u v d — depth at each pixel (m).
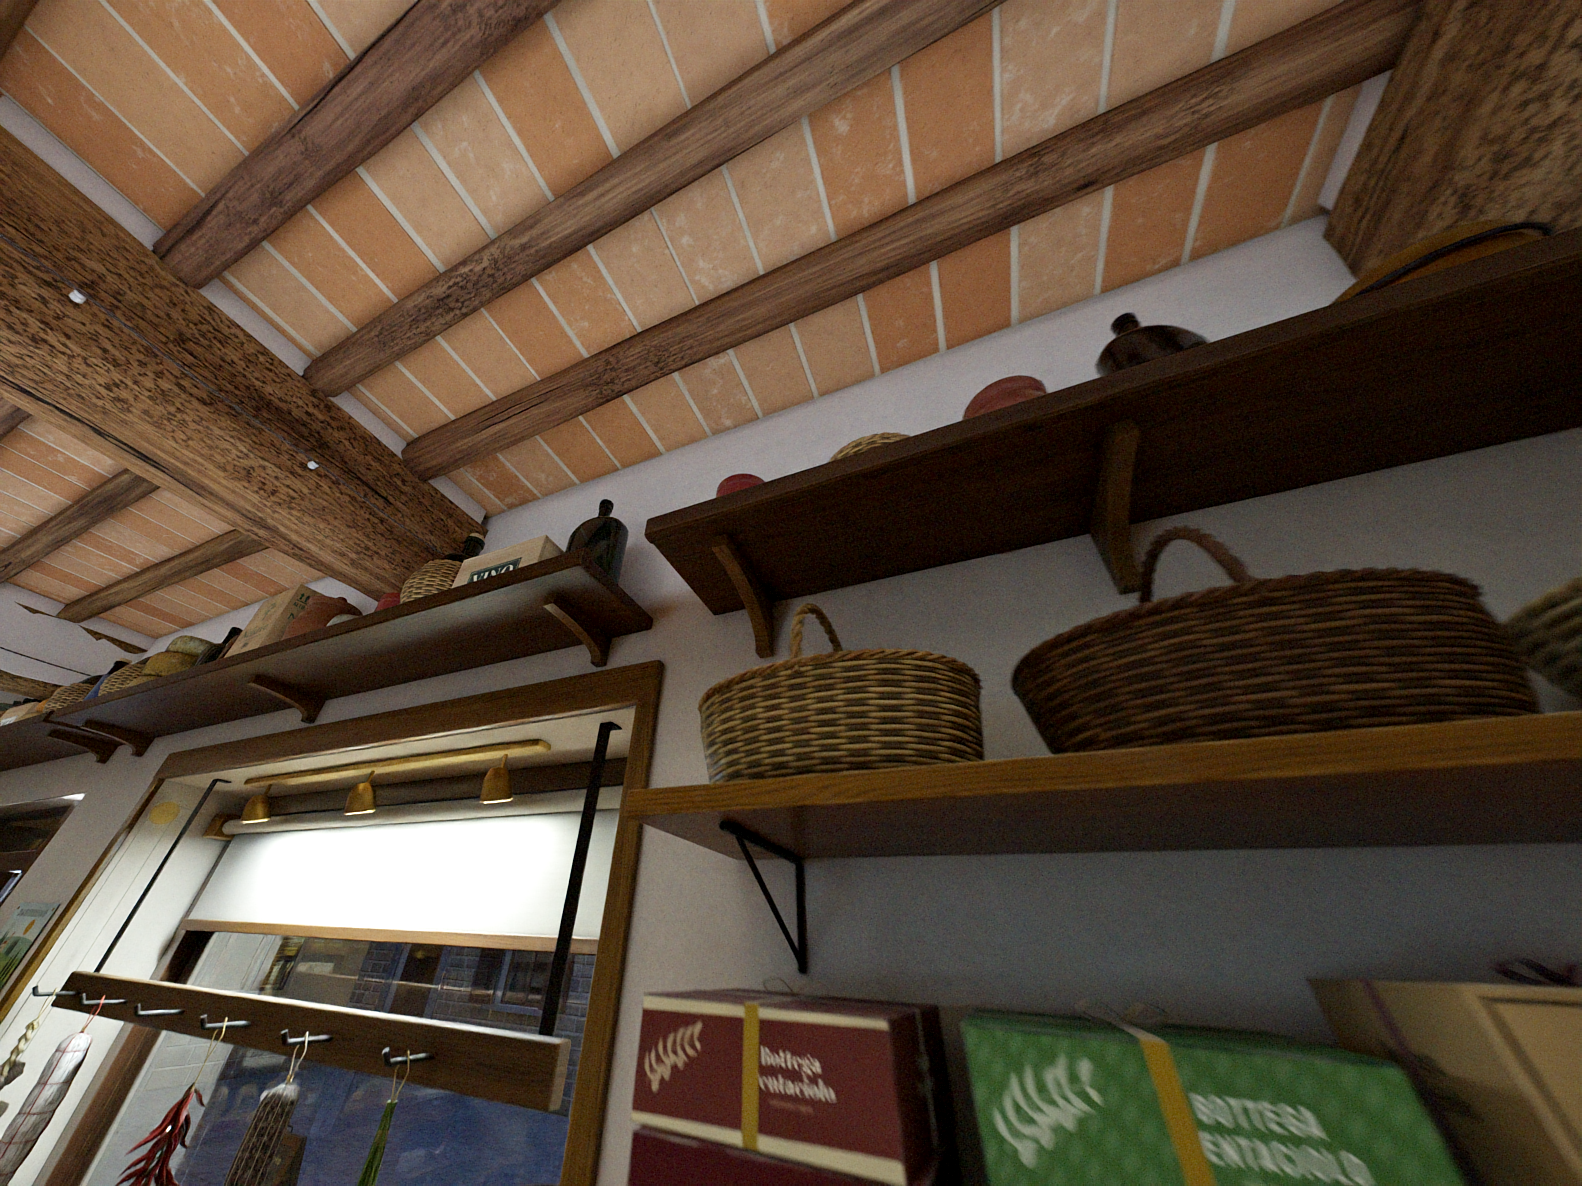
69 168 0.951
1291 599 0.410
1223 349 0.576
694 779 0.863
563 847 1.171
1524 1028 0.280
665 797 0.532
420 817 1.372
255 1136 0.782
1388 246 0.790
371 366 1.219
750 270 1.073
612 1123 0.646
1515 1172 0.286
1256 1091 0.310
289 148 0.887
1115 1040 0.344
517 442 1.382
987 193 0.895
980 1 0.710
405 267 1.096
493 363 1.271
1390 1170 0.278
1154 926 0.538
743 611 1.023
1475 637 0.376
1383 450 0.655
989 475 0.716
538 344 1.225
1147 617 0.455
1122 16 0.764
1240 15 0.759
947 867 0.644
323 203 1.008
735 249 1.042
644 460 1.501
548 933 1.071
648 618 1.101
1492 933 0.448
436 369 1.292
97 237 0.970
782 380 1.275
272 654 1.281
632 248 1.047
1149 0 0.751
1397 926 0.472
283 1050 0.929
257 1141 0.779
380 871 1.373
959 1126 0.519
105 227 0.979
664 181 0.895
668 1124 0.428
